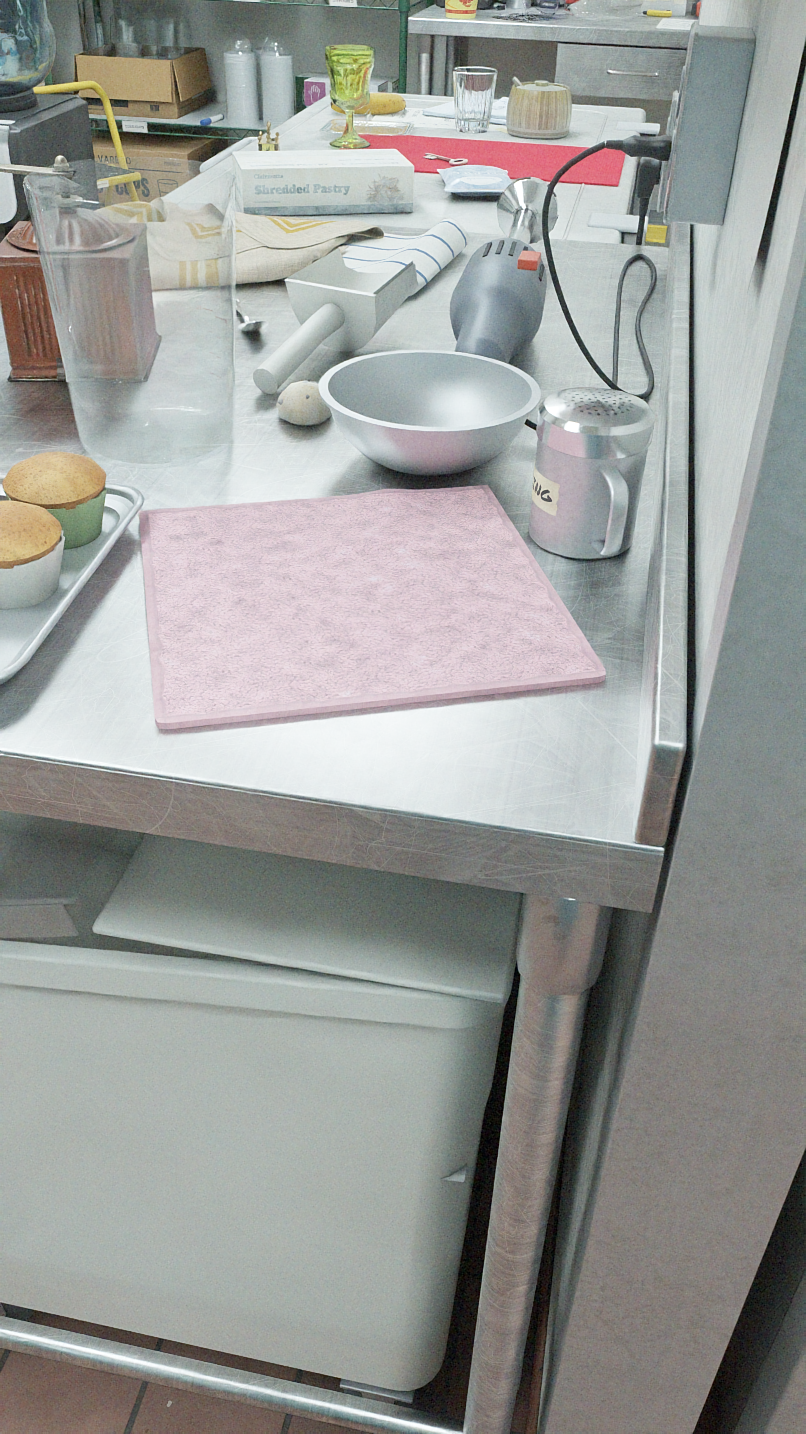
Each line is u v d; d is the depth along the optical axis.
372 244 1.328
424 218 1.624
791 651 0.459
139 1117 0.880
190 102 3.906
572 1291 0.798
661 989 0.583
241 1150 0.879
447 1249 0.935
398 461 0.812
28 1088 0.886
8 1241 1.052
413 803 0.554
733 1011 0.582
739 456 0.502
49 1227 1.019
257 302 1.169
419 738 0.595
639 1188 0.684
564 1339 0.812
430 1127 0.805
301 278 1.046
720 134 0.770
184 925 0.747
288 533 0.763
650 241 3.627
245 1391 0.989
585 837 0.538
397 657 0.647
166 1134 0.887
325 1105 0.813
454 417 0.905
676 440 0.763
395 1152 0.838
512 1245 0.755
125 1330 1.233
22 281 0.933
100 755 0.577
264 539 0.755
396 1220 0.896
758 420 0.440
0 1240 1.054
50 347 0.966
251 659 0.642
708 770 0.500
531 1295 0.804
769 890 0.532
